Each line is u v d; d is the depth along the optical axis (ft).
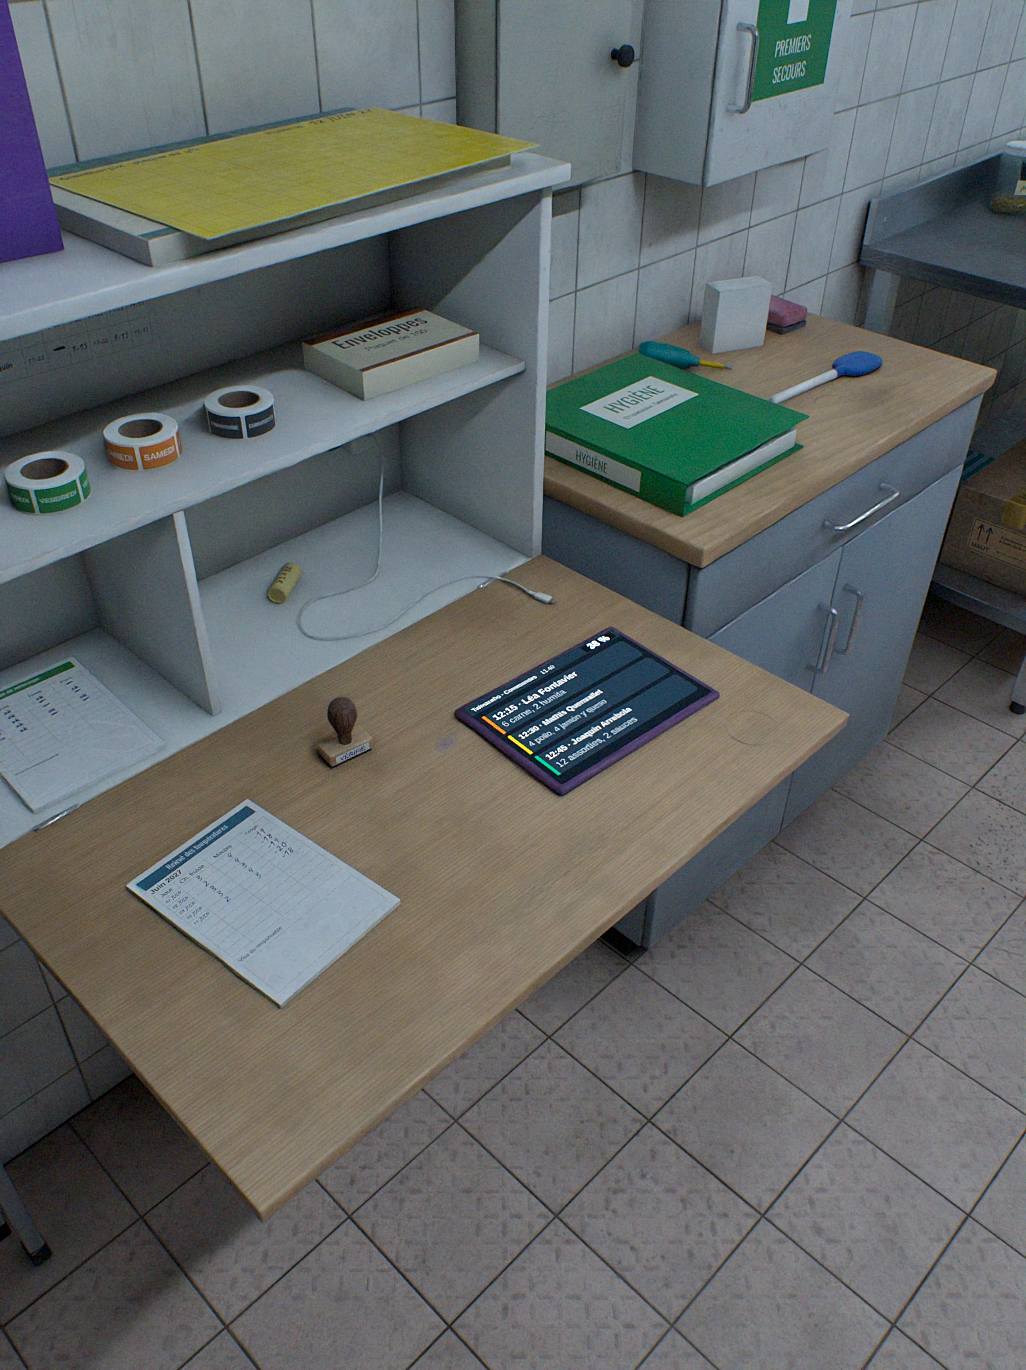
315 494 5.066
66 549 3.381
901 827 7.454
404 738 4.034
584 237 5.619
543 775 3.846
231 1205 5.447
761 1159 5.649
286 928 3.340
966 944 6.705
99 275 3.044
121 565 4.099
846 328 6.549
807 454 5.320
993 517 8.076
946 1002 6.385
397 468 5.363
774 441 5.205
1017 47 7.940
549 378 5.908
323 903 3.415
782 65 5.379
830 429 5.527
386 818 3.724
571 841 3.649
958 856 7.254
